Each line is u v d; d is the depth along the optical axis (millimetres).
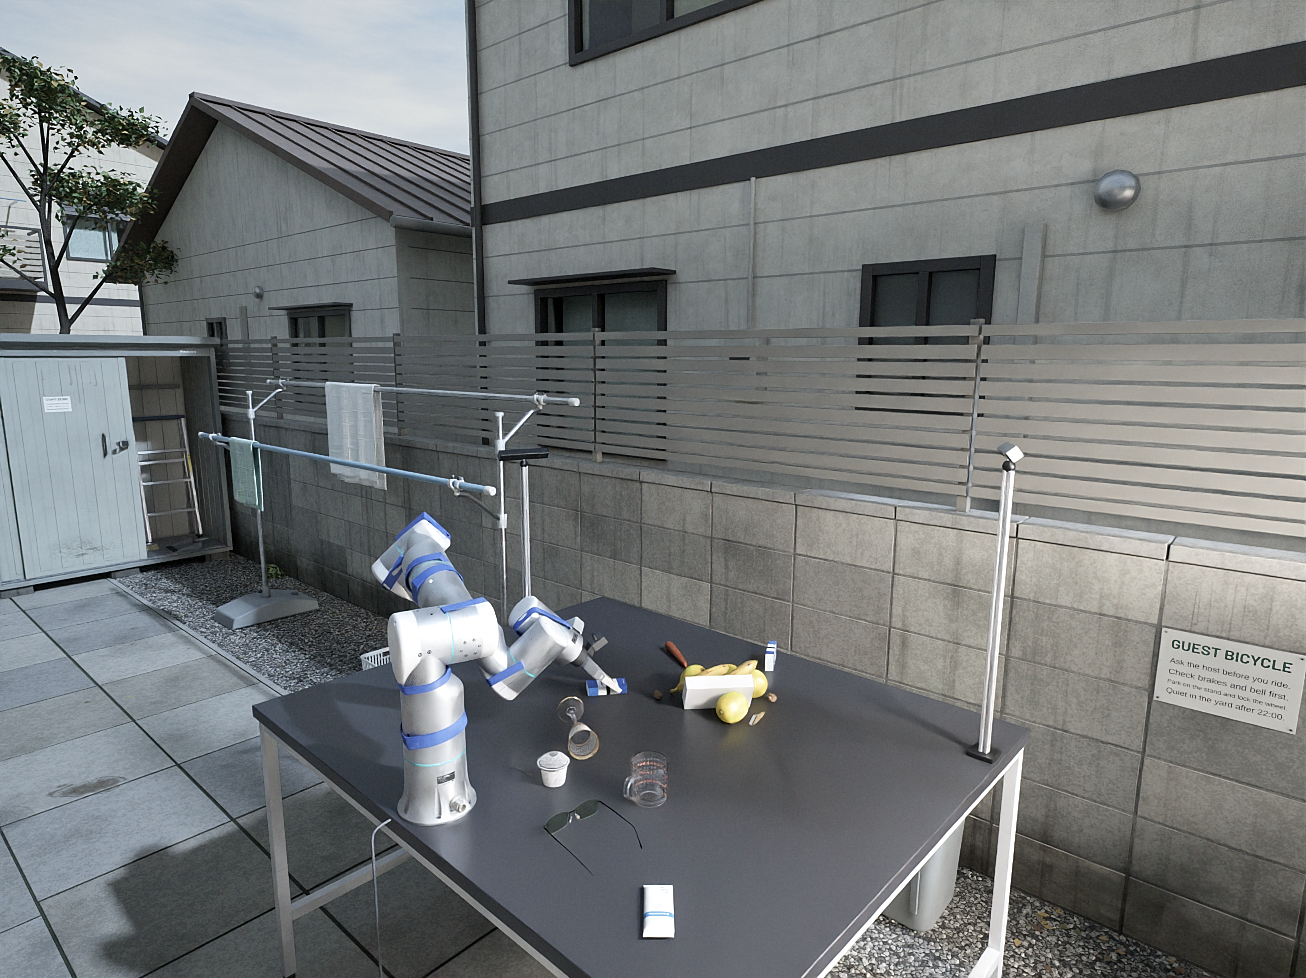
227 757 3400
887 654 2798
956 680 2637
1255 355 2023
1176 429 2158
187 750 3460
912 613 2711
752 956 1207
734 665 2333
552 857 1441
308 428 5569
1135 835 2330
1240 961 2192
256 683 4168
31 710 3838
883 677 2820
